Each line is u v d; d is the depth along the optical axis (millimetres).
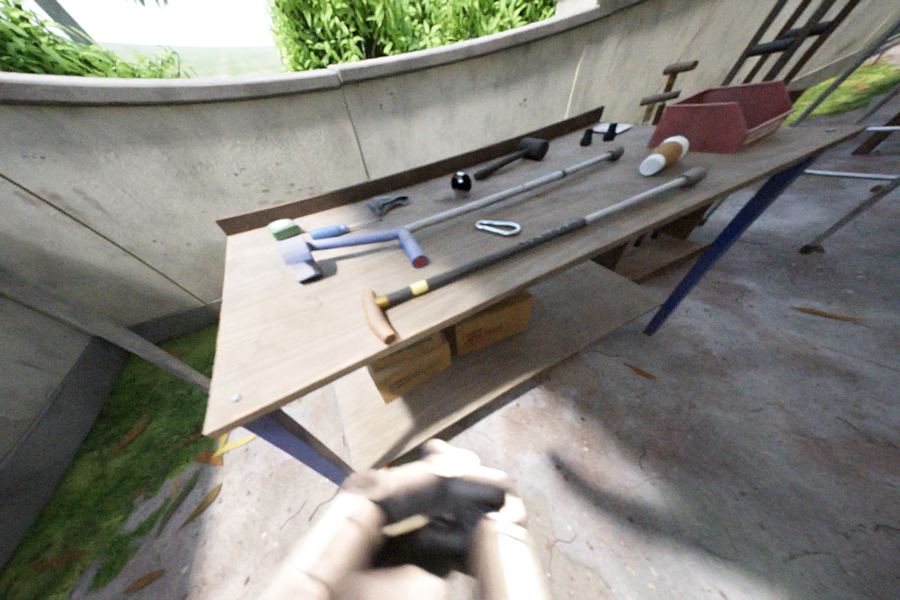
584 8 1759
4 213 1204
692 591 798
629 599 789
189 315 1651
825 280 1480
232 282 632
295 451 528
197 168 1300
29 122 1107
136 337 932
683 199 664
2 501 1078
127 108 1148
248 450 1160
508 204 767
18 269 1302
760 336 1289
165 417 1319
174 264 1476
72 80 1091
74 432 1285
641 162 844
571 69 1864
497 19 2898
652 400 1121
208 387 1141
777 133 826
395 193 921
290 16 2980
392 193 924
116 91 1111
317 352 453
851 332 1277
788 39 1202
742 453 990
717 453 991
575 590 800
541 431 1072
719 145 798
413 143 1644
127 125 1169
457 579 830
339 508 96
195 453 1187
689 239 1827
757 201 885
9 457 1126
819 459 980
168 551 983
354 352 444
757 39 1251
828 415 1064
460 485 115
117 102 1125
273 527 971
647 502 910
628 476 956
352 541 86
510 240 633
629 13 1848
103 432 1320
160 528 1025
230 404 403
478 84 1633
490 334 1083
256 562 920
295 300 560
